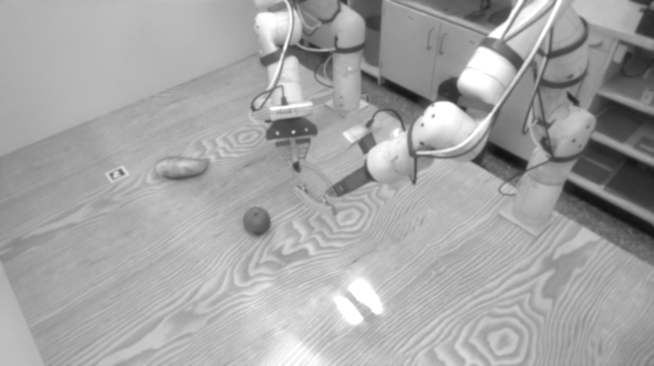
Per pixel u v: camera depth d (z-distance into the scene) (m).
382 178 0.796
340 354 0.917
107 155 1.400
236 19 1.718
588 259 1.077
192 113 1.560
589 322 0.957
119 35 1.459
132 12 1.449
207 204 1.236
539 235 1.134
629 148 2.110
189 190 1.278
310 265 1.080
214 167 1.349
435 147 0.679
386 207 1.215
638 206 2.209
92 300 1.020
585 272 1.050
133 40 1.498
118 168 1.353
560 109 0.955
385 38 3.005
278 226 1.173
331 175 1.313
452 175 1.304
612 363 0.891
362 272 1.063
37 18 1.281
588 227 2.283
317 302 1.006
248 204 1.233
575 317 0.966
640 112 2.322
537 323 0.958
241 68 1.783
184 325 0.970
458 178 1.294
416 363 0.900
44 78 1.375
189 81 1.718
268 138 1.005
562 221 1.167
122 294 1.030
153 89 1.639
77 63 1.417
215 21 1.664
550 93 0.890
